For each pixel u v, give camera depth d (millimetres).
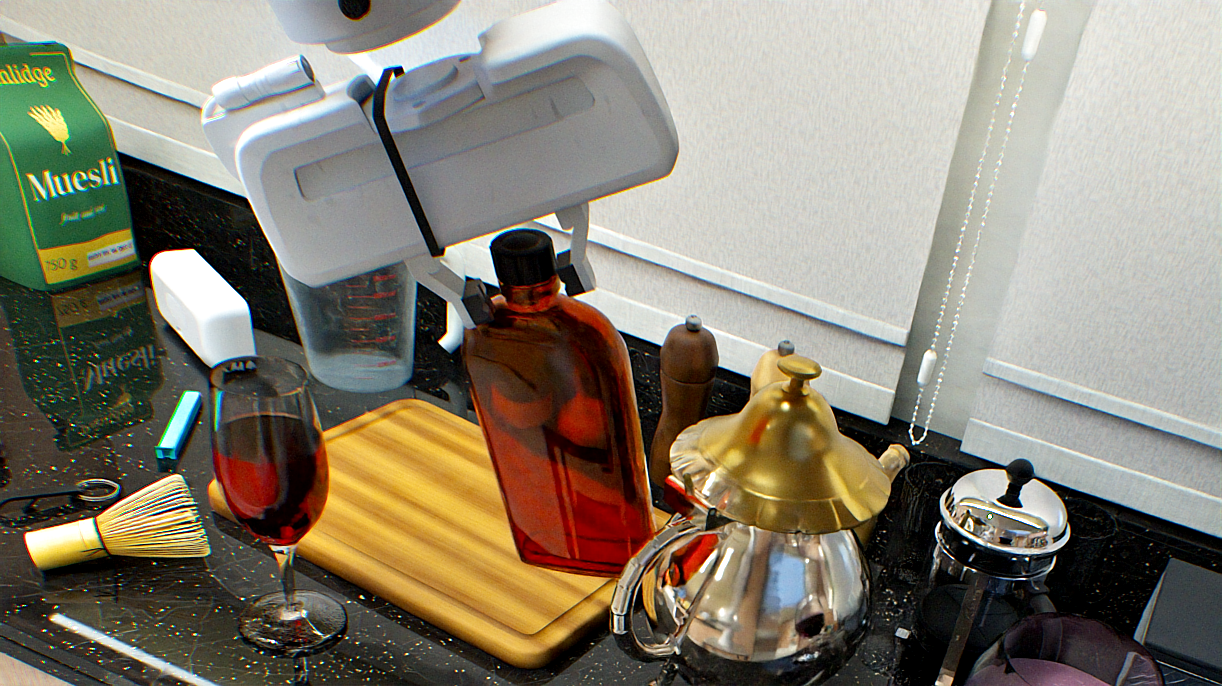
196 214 1282
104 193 1193
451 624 868
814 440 694
